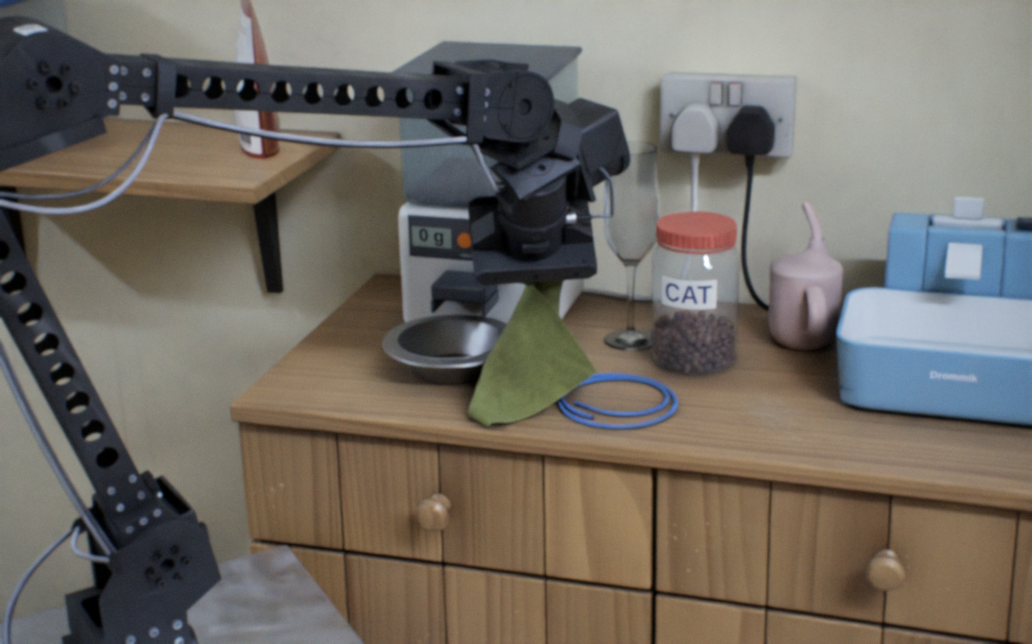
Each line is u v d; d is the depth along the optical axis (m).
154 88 1.153
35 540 2.231
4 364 1.114
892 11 1.652
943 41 1.648
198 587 1.271
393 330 1.634
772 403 1.531
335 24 1.830
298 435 1.558
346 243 1.928
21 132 1.088
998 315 1.586
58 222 2.033
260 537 1.615
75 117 1.104
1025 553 1.389
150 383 2.083
